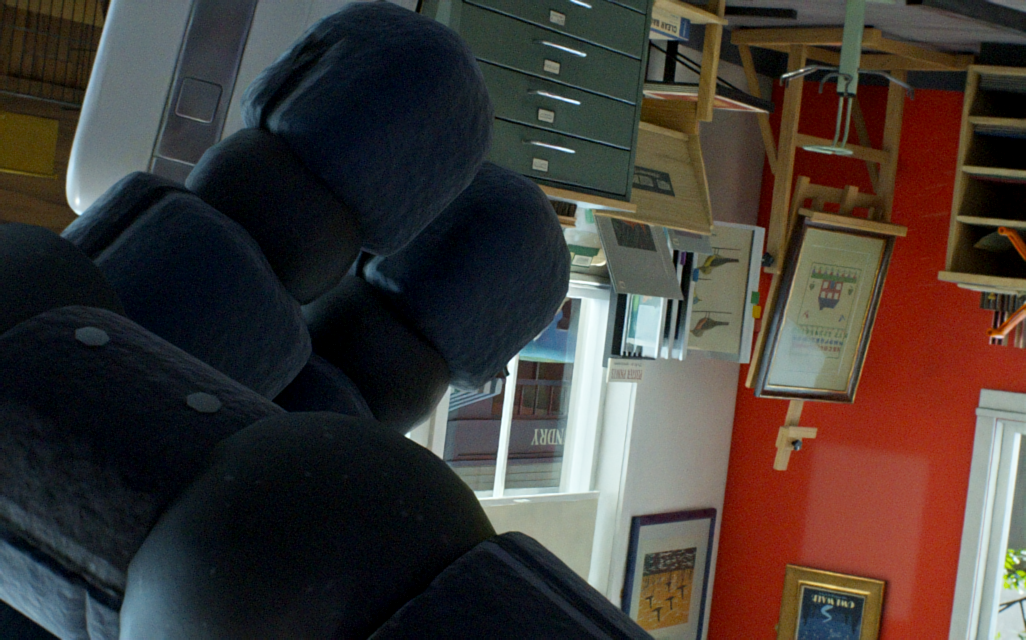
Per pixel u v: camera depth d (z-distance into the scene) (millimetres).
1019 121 6966
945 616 7608
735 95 6671
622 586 7358
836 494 7826
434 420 6126
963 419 7608
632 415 7240
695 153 6310
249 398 130
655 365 7390
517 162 4901
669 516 7565
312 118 165
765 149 8015
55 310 133
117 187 166
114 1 384
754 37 7394
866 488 7771
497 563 120
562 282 187
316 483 120
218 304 160
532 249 182
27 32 3319
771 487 7949
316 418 126
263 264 163
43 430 125
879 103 7806
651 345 6560
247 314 162
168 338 158
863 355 7610
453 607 117
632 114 5378
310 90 167
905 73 7601
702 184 6295
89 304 138
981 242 7139
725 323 6991
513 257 180
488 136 173
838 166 7873
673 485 7629
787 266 7262
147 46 384
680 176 6203
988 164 7305
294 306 167
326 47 169
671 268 5963
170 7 384
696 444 7763
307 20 383
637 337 6697
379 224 169
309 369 175
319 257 166
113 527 123
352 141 164
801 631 7848
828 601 7804
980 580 7597
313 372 174
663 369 7449
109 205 165
